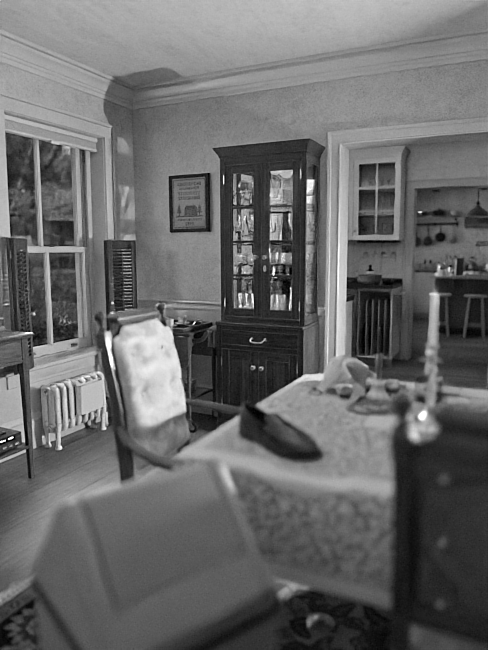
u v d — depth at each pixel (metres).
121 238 4.129
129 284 3.970
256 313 3.542
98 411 3.714
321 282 3.638
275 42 3.173
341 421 1.615
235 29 2.982
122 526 0.903
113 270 3.969
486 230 9.870
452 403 1.770
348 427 1.559
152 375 1.930
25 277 3.195
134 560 0.879
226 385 3.662
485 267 9.701
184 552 0.927
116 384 1.815
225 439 1.464
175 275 4.159
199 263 4.049
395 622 1.037
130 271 3.963
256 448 1.396
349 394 1.830
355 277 6.353
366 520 1.128
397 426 0.916
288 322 3.448
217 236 3.951
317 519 1.180
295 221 3.341
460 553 0.951
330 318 3.628
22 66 3.171
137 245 4.286
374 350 5.978
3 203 3.112
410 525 0.975
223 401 3.689
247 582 0.949
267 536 1.243
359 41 3.152
